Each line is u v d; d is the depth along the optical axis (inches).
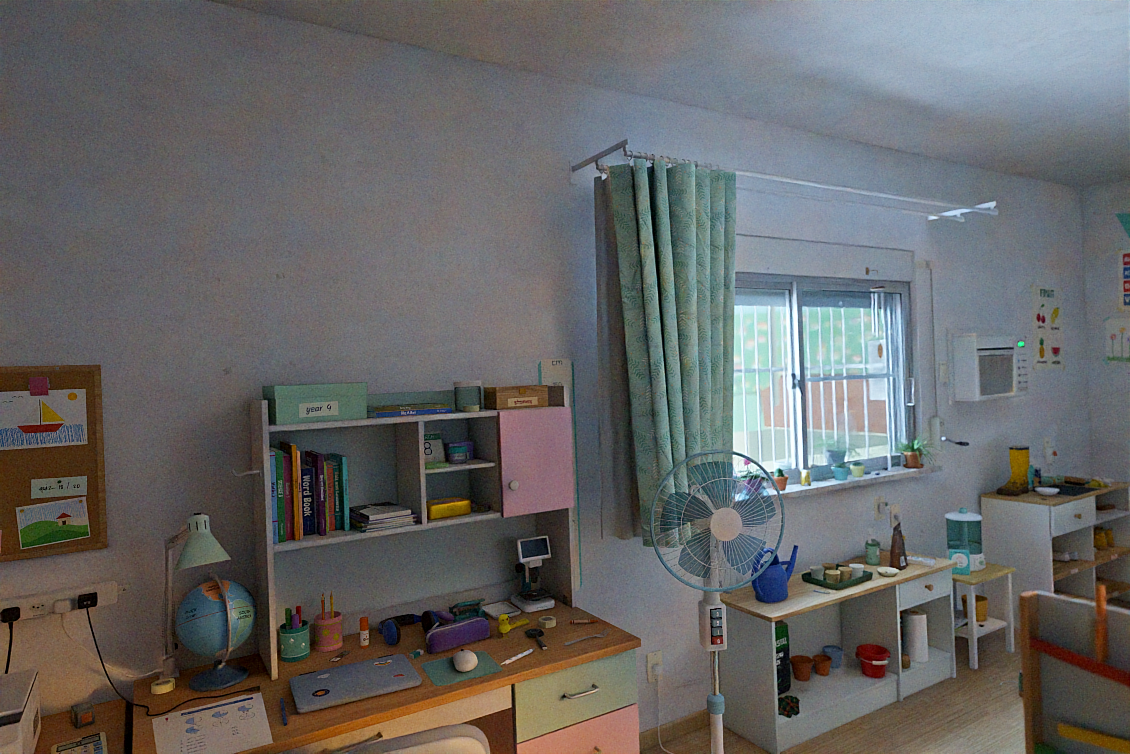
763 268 130.36
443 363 96.80
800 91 116.66
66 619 74.51
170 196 80.22
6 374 71.89
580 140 109.15
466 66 99.46
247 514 83.70
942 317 158.43
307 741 63.55
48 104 74.59
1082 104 128.20
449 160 97.85
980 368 156.48
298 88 87.66
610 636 84.04
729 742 114.12
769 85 113.65
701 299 100.17
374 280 92.09
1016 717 118.81
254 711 68.18
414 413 85.15
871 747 111.14
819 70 108.63
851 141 143.10
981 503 163.38
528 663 77.11
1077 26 97.65
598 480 109.64
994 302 169.71
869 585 121.92
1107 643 37.19
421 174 95.70
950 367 158.57
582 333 108.65
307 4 84.13
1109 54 107.24
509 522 100.40
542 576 101.64
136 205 78.49
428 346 95.73
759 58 103.55
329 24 89.00
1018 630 156.35
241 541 83.31
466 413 87.56
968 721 118.04
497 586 98.46
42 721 71.57
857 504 141.86
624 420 101.20
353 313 90.60
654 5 87.37
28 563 72.95
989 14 93.17
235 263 83.56
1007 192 173.70
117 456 77.11
